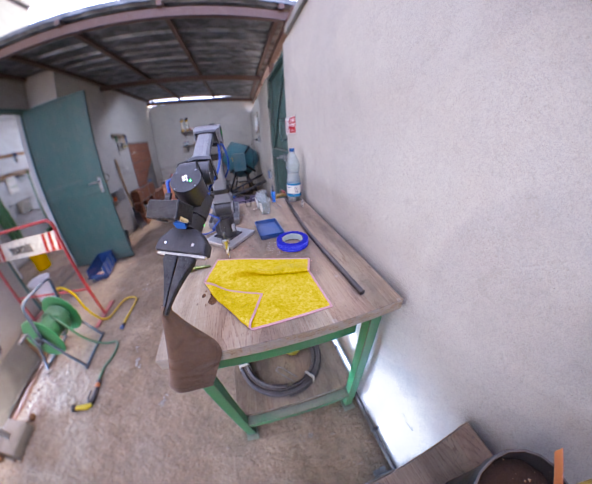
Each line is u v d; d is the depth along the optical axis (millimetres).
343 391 816
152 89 2873
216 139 569
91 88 1832
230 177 5062
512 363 232
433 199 380
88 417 666
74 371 882
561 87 127
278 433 774
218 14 1001
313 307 485
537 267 202
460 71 249
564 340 158
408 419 516
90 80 1721
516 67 168
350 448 697
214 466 615
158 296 1641
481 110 241
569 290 159
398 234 508
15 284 1050
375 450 674
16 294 1040
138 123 3305
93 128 1985
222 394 515
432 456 248
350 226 764
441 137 328
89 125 1501
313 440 742
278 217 1017
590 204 129
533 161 189
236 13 1031
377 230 598
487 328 284
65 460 424
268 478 590
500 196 246
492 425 246
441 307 392
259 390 780
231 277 586
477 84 231
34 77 1063
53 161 1460
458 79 258
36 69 999
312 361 910
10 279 1004
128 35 1139
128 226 2824
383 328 635
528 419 184
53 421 563
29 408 552
